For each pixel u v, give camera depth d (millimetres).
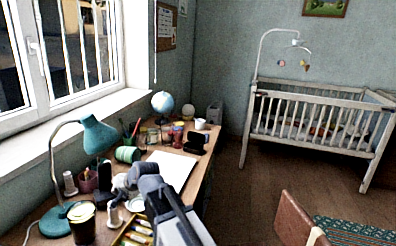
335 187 2260
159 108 1555
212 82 2852
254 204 1953
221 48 2682
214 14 2572
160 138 1442
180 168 1127
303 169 2521
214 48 2702
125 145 1256
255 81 2277
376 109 1914
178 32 2139
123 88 1673
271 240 1626
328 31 2363
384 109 1897
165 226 429
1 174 686
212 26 2621
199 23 2645
